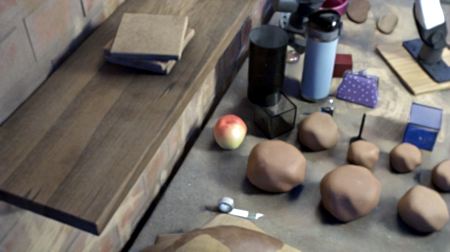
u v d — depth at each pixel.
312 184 1.355
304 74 1.519
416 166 1.364
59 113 0.756
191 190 1.339
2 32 0.703
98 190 0.662
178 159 1.436
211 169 1.387
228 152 1.428
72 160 0.695
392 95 1.588
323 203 1.282
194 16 0.924
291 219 1.280
